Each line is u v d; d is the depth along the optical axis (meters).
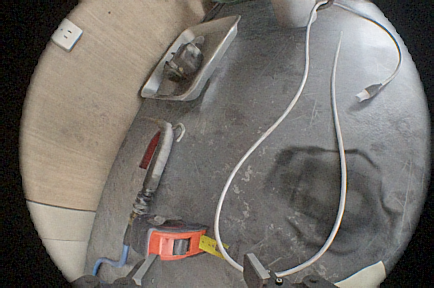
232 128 0.192
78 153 0.252
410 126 0.092
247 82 0.207
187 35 0.339
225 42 0.245
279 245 0.122
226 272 0.133
